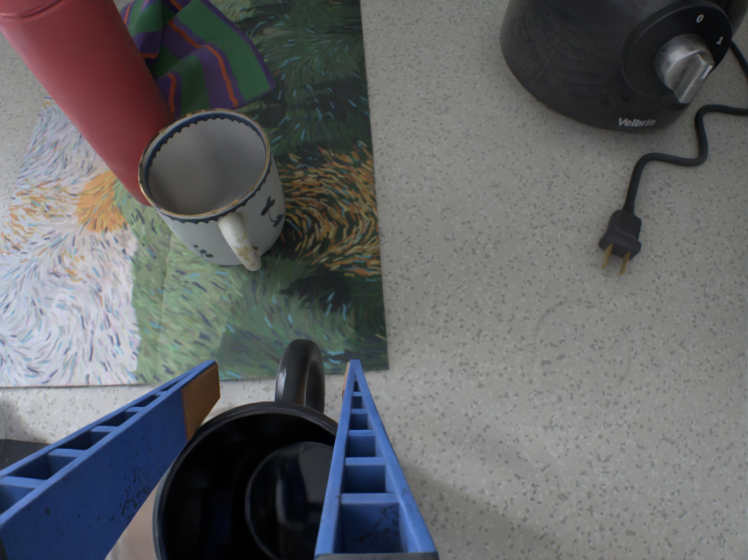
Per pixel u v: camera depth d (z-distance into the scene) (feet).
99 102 0.709
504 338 0.906
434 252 0.980
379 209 1.021
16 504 0.239
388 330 0.912
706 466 0.803
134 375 0.862
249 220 0.773
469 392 0.865
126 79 0.718
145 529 0.759
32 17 0.542
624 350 0.896
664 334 0.909
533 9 0.970
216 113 0.797
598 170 1.069
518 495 0.791
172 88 1.043
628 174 1.066
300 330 0.904
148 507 0.774
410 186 1.045
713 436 0.825
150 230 0.992
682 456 0.812
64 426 0.828
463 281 0.954
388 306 0.932
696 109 1.160
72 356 0.877
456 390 0.866
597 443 0.825
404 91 1.160
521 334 0.910
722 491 0.783
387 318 0.922
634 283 0.954
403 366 0.884
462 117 1.127
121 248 0.974
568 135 1.110
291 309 0.921
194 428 0.512
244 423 0.555
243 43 1.193
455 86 1.169
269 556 0.722
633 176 1.033
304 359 0.610
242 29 1.254
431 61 1.205
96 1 0.599
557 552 0.751
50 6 0.548
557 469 0.808
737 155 1.100
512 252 0.981
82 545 0.289
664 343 0.901
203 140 0.848
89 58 0.639
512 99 1.154
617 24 0.840
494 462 0.814
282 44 1.226
